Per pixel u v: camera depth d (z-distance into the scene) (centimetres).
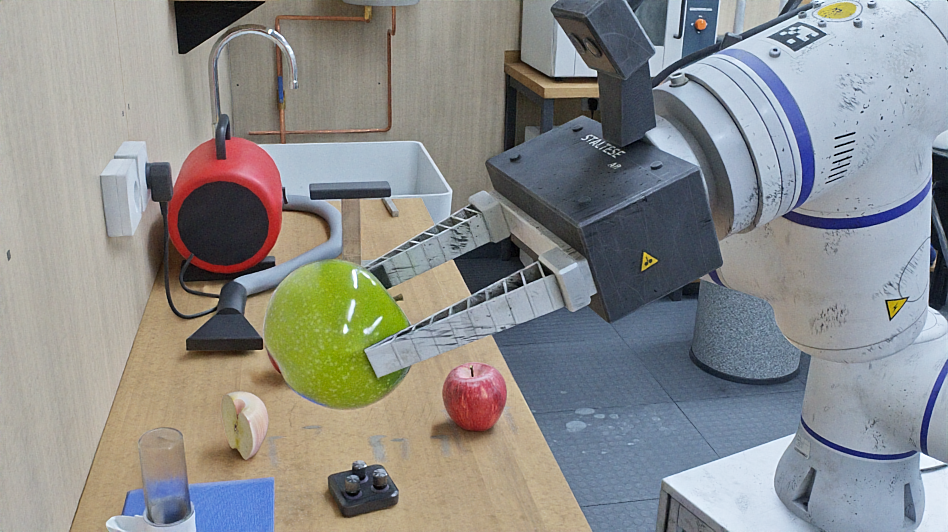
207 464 97.2
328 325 43.3
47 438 80.7
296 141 383.8
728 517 121.7
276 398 111.0
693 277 45.8
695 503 124.5
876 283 55.2
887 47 48.1
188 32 193.1
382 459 98.9
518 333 343.6
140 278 133.5
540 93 335.3
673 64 54.9
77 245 95.7
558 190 46.6
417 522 88.7
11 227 73.5
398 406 109.9
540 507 91.4
